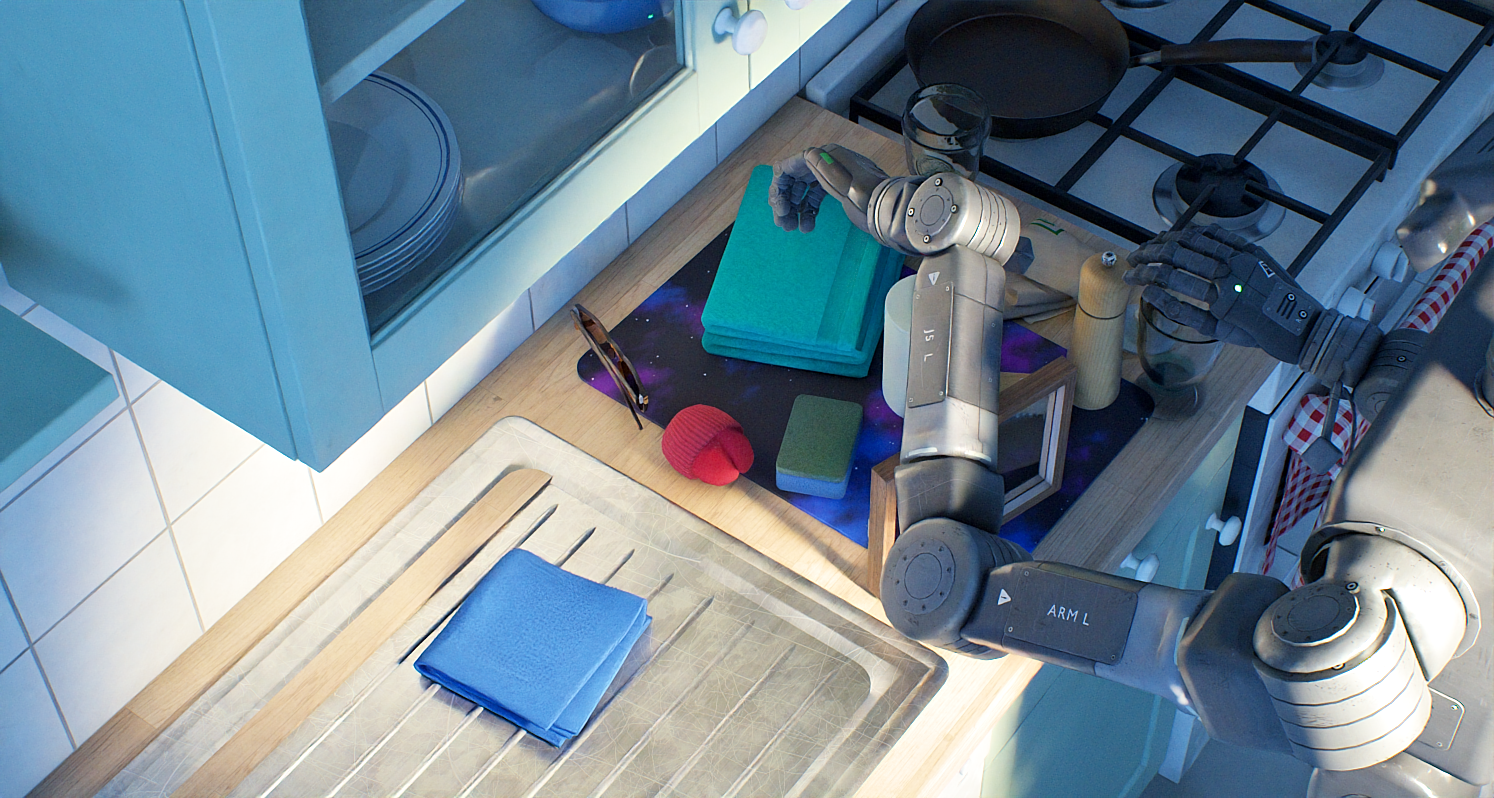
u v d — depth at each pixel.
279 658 1.943
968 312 1.740
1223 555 2.513
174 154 1.294
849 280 2.168
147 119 1.288
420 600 1.986
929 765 1.863
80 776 1.868
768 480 2.067
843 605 1.970
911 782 1.852
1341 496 1.470
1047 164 2.419
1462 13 2.535
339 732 1.899
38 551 1.730
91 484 1.747
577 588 1.970
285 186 1.290
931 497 1.696
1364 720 1.413
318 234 1.336
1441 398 1.509
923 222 1.777
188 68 1.220
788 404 2.129
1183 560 2.420
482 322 1.533
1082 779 2.492
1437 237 1.369
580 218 1.579
